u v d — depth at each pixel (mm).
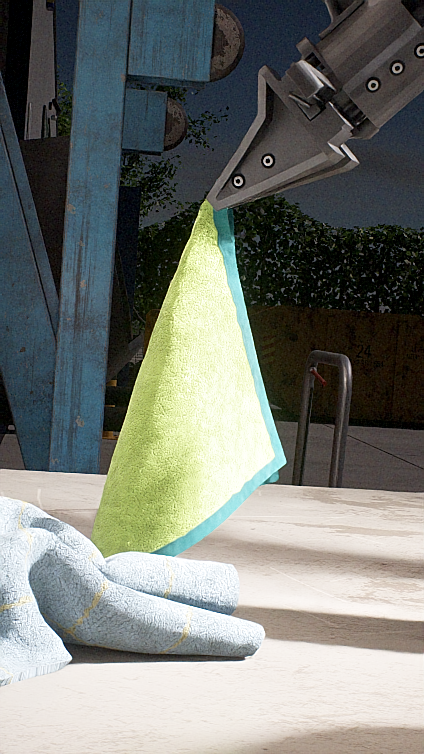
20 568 563
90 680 556
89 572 573
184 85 1541
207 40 1496
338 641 656
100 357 1497
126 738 484
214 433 732
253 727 508
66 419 1496
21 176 1827
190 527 713
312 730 509
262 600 739
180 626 588
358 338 13577
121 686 550
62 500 1067
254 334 13448
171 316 729
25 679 550
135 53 1487
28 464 1829
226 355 744
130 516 707
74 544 611
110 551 704
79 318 1492
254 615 700
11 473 1213
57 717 502
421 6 685
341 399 2534
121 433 730
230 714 522
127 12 1480
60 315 1489
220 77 1517
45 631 569
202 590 630
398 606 750
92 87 1480
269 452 771
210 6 1494
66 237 1485
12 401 1822
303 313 13496
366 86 687
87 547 611
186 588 626
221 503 730
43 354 1823
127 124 2168
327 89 690
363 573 844
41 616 568
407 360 13650
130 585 612
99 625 578
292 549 914
